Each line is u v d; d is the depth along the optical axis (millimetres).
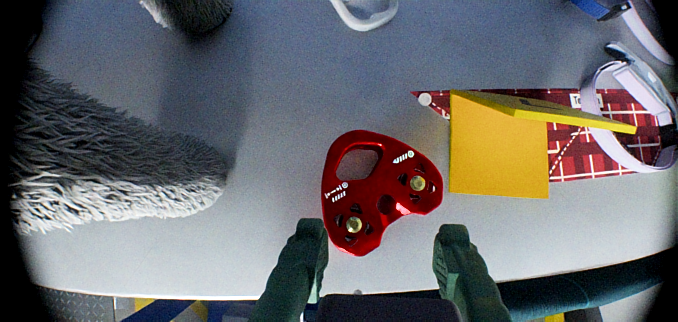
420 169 265
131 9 275
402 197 236
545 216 274
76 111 104
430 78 284
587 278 337
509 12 301
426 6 295
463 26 295
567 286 329
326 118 272
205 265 248
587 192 280
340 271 255
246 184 260
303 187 263
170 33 274
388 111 277
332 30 285
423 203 236
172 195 191
